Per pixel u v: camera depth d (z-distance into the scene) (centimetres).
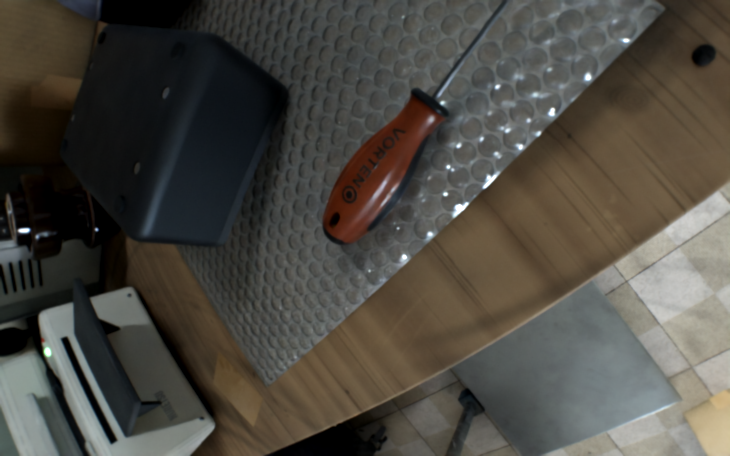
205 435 26.7
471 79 11.8
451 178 13.1
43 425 22.1
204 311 25.5
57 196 25.6
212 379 27.4
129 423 20.0
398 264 15.2
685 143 8.5
